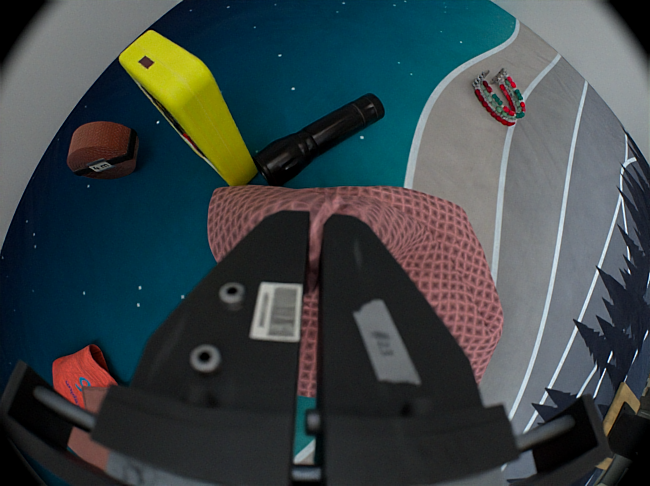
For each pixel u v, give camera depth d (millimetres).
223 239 160
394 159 235
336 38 253
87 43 184
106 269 209
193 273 214
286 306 63
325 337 58
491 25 278
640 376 220
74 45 169
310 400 205
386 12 265
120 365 198
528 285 227
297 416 203
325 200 99
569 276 232
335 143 217
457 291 208
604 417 210
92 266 208
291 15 256
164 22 251
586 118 268
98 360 195
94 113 229
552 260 232
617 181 258
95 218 214
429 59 256
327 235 88
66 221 212
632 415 178
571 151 255
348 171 231
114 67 239
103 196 218
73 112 228
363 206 129
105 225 214
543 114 259
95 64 217
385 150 236
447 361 55
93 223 214
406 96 246
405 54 254
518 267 229
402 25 262
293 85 241
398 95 245
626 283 237
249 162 194
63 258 206
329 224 93
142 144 226
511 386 213
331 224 93
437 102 247
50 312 197
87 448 155
